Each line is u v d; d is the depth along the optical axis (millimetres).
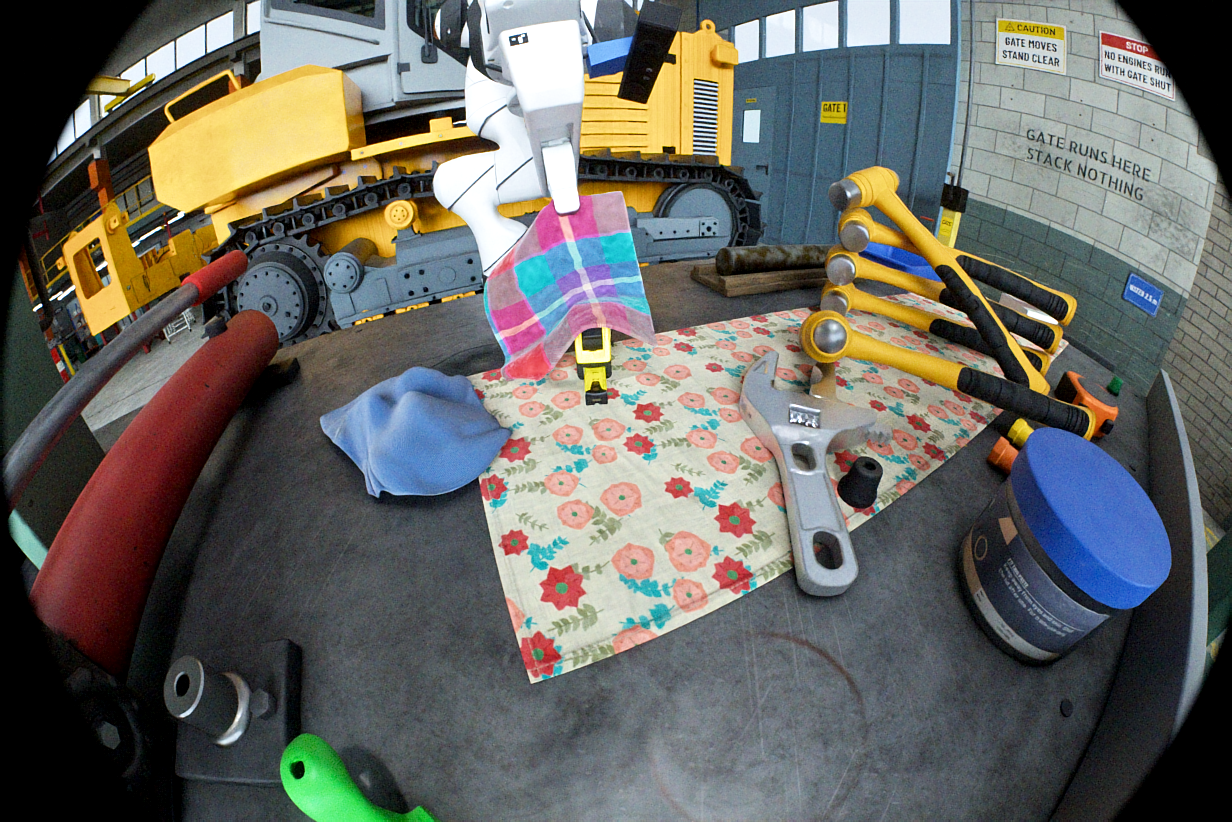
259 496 199
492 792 93
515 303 315
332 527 187
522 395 295
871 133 2752
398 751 99
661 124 2536
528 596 163
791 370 322
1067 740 64
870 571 166
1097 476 103
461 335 393
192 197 1064
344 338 412
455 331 403
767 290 488
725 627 151
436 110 2014
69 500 88
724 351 349
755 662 137
